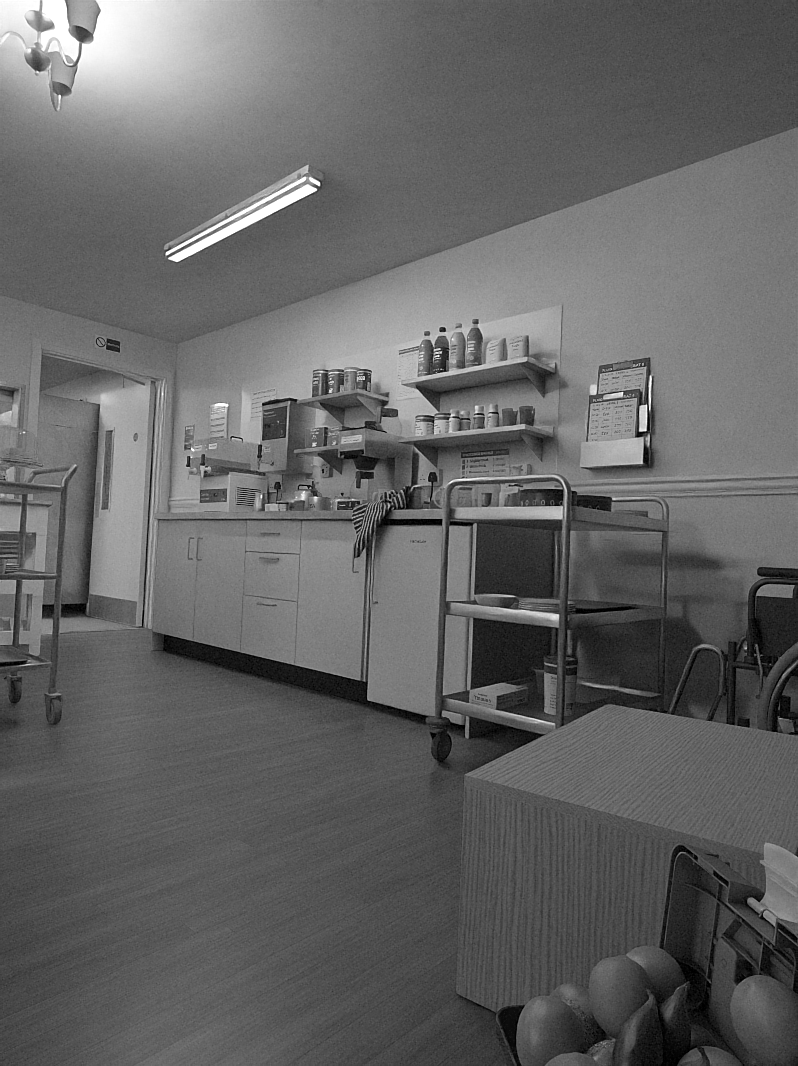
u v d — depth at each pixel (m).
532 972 1.024
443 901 1.391
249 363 4.834
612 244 2.964
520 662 2.879
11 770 2.051
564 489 2.015
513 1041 0.730
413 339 3.749
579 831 0.993
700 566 2.635
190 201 3.219
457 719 2.663
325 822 1.764
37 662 2.648
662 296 2.798
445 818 1.824
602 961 0.695
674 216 2.782
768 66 2.189
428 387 3.485
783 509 2.448
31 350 4.734
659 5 1.967
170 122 2.616
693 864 0.738
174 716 2.758
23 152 2.865
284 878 1.459
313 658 3.260
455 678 2.681
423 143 2.682
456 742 2.555
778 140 2.528
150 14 2.082
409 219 3.304
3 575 2.439
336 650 3.152
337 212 3.265
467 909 1.093
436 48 2.172
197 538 3.980
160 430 5.476
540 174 2.866
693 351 2.699
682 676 2.041
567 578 2.002
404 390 3.764
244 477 4.378
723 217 2.648
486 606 2.216
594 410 2.921
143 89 2.431
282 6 2.029
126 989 1.079
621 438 2.819
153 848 1.574
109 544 5.858
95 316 4.961
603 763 1.202
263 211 3.129
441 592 2.315
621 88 2.321
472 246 3.499
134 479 5.618
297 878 1.461
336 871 1.500
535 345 3.200
